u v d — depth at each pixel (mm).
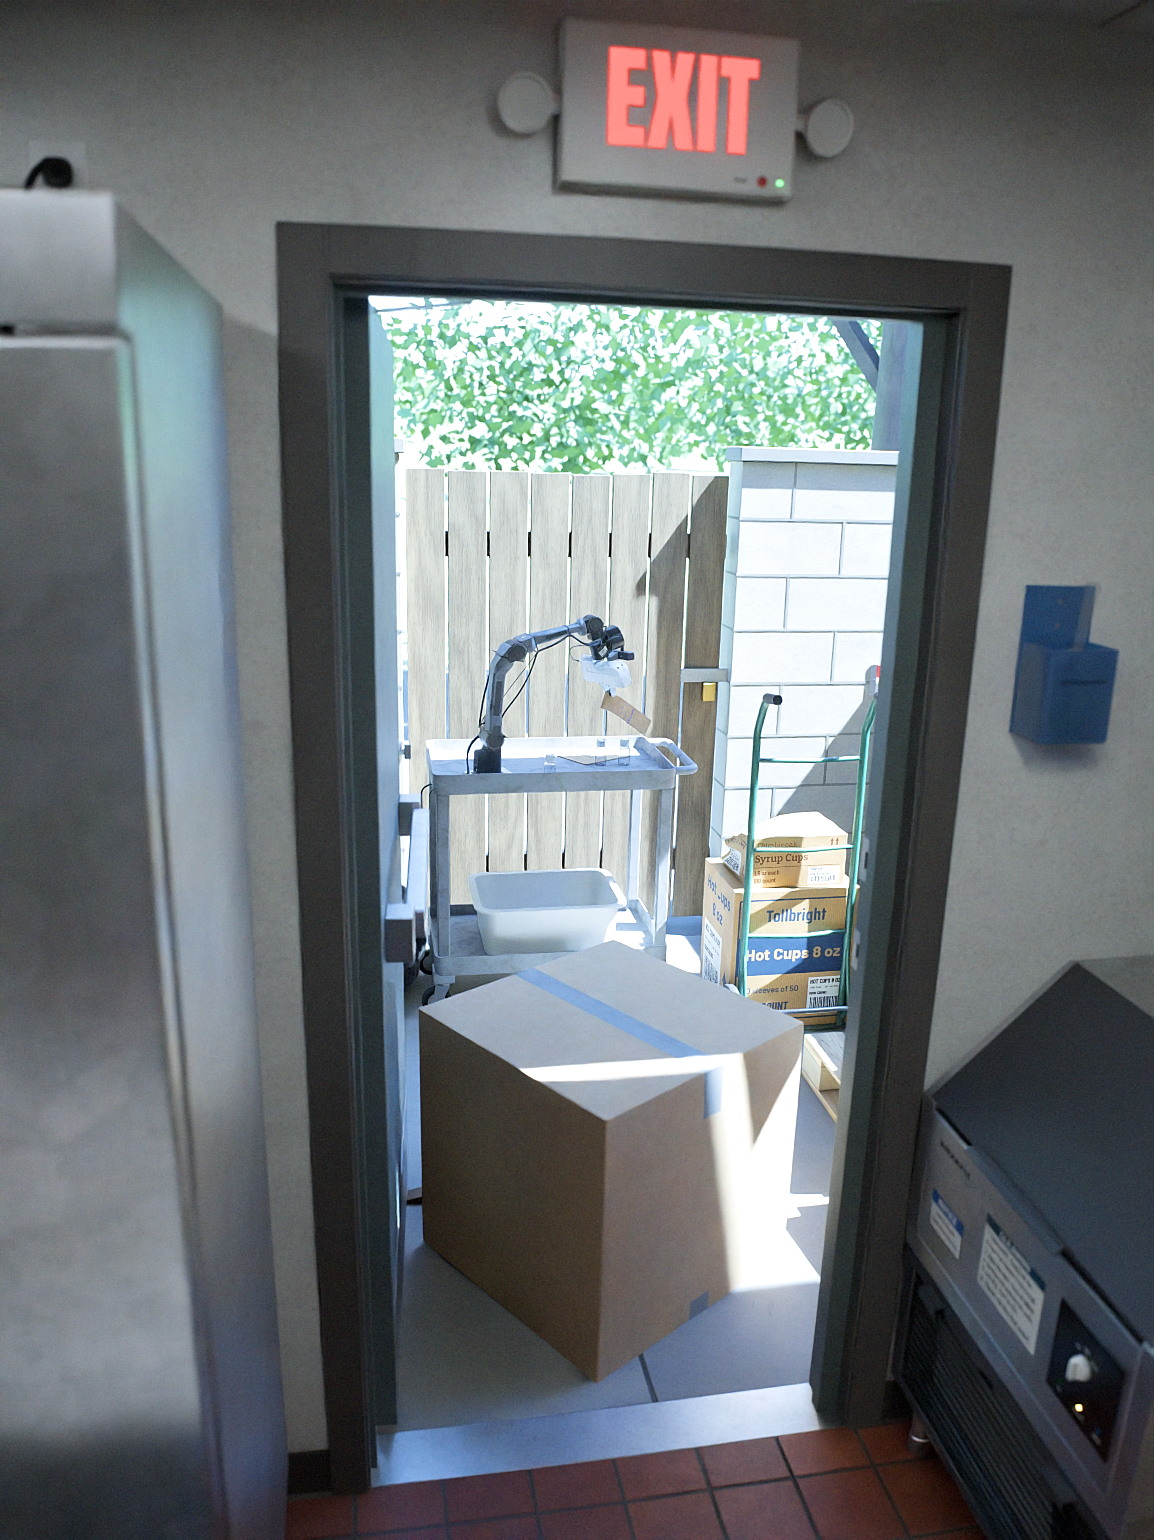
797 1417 2254
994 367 1716
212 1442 1146
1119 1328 1474
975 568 1795
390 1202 2098
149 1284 1056
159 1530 1131
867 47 1579
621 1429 2219
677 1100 2309
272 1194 1882
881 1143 2062
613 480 4105
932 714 1847
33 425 852
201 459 1273
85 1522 1114
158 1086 1006
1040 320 1724
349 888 1811
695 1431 2217
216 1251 1222
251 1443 1453
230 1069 1398
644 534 4174
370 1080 2000
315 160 1498
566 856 4447
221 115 1464
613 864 4489
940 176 1642
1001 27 1602
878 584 4327
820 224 1632
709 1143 2417
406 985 3938
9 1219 1015
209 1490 1129
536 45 1507
